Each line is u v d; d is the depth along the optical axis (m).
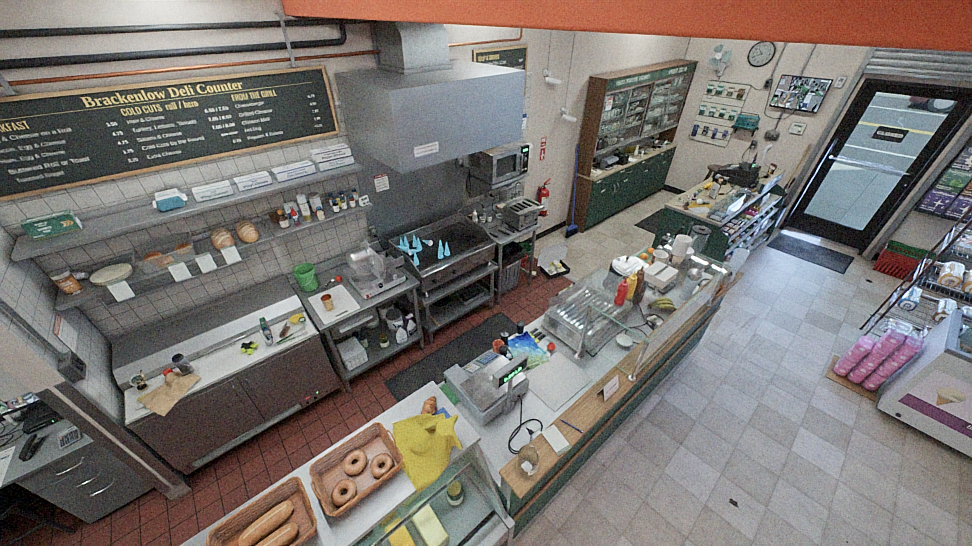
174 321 2.678
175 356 2.350
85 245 2.227
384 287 3.075
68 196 2.083
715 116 5.709
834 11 0.540
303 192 2.921
